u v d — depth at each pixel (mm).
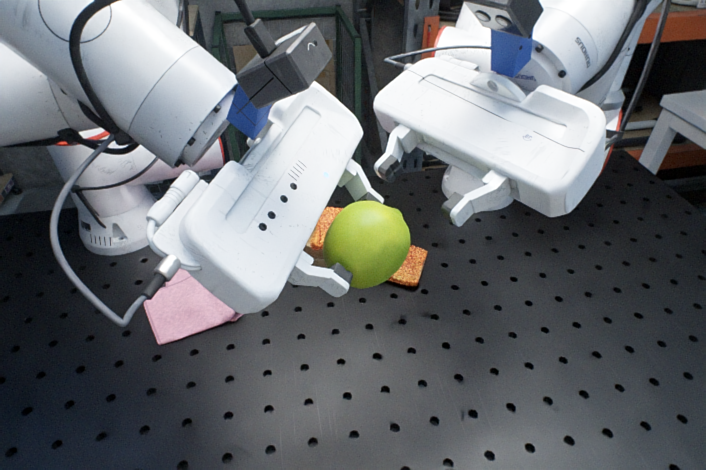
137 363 638
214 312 691
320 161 353
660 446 547
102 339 670
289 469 530
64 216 890
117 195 758
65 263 252
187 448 549
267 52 257
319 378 619
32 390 608
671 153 1860
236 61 2137
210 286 285
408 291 737
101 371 629
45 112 357
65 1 262
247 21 251
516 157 331
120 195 761
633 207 900
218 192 287
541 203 326
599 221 868
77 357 647
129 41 273
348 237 334
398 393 601
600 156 324
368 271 336
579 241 825
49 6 260
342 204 913
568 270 776
